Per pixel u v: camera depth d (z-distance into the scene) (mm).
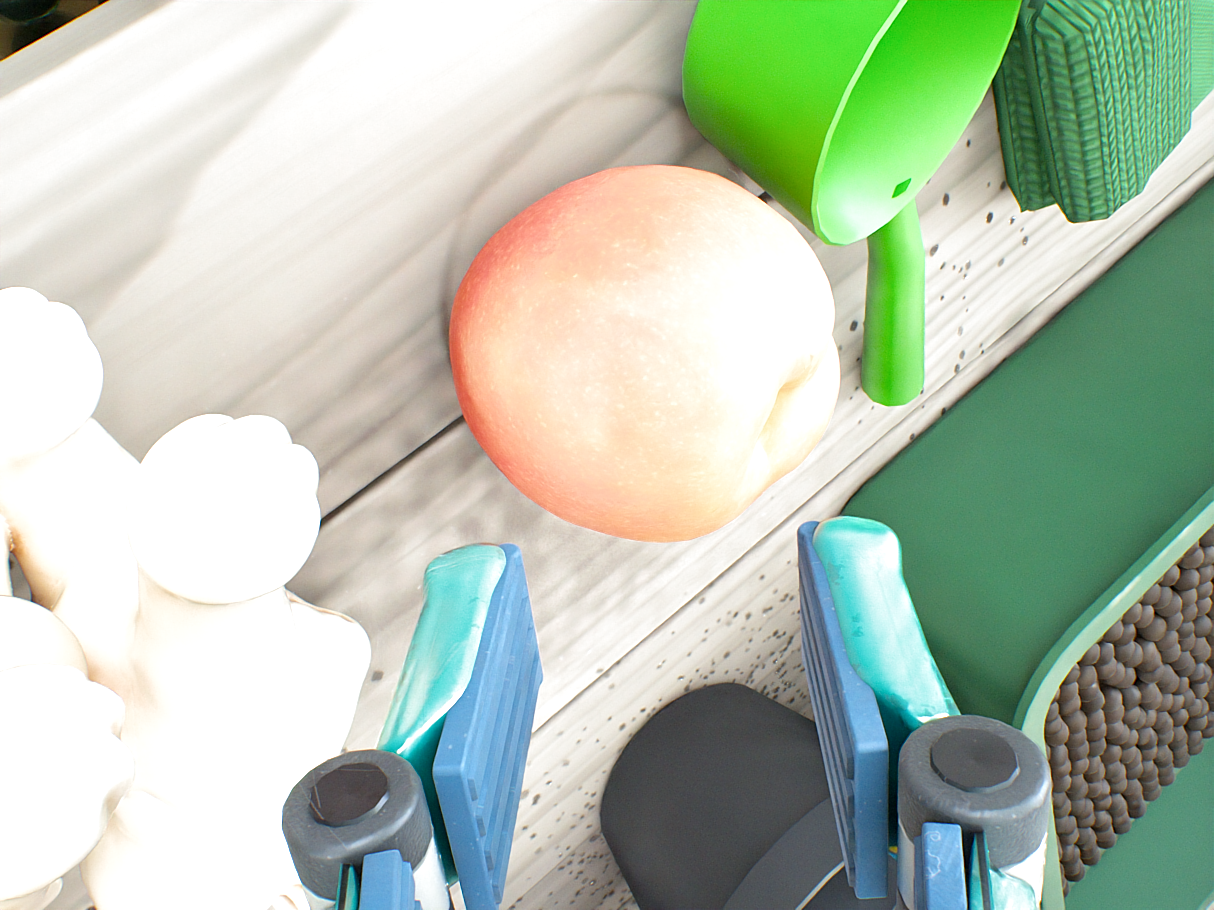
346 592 274
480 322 215
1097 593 316
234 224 219
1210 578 454
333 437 253
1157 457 341
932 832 110
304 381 243
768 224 216
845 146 277
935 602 340
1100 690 460
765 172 240
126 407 222
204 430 158
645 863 343
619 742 367
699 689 374
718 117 242
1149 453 343
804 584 153
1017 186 345
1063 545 331
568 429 205
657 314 198
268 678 176
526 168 252
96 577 184
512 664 151
